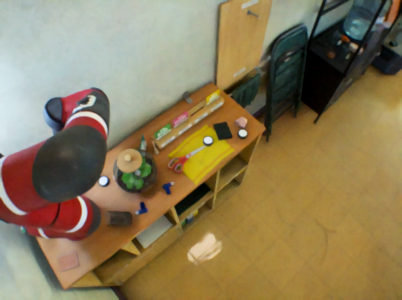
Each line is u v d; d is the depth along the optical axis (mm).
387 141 2300
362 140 2304
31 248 1005
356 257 1790
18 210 344
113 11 714
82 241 1008
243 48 1363
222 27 1109
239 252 1848
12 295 650
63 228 555
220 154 1201
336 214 1967
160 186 1129
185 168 1168
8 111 681
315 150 2252
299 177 2130
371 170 2150
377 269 1729
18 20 524
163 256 1836
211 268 1795
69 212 550
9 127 720
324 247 1843
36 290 805
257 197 2052
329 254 1815
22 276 785
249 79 1699
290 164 2188
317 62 1925
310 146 2272
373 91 2622
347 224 1923
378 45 2144
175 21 922
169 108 1329
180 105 1338
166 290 1718
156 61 1015
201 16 993
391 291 1631
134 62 936
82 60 765
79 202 613
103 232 1029
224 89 1558
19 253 877
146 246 1407
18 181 326
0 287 621
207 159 1189
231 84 1574
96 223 715
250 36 1320
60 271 942
